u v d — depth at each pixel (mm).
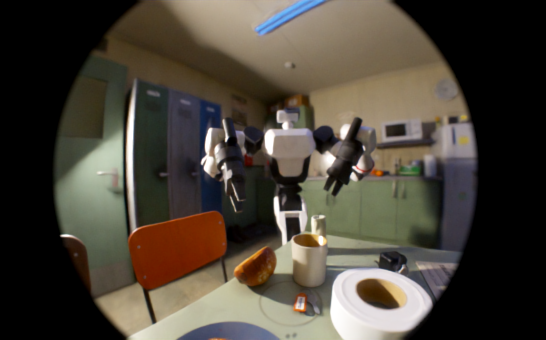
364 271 285
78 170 970
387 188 1763
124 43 1329
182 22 1284
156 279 467
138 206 1168
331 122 2701
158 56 1625
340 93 2580
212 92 2250
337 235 2195
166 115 1348
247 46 1700
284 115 880
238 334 205
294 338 208
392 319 169
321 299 288
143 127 1200
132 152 1139
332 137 905
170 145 1384
